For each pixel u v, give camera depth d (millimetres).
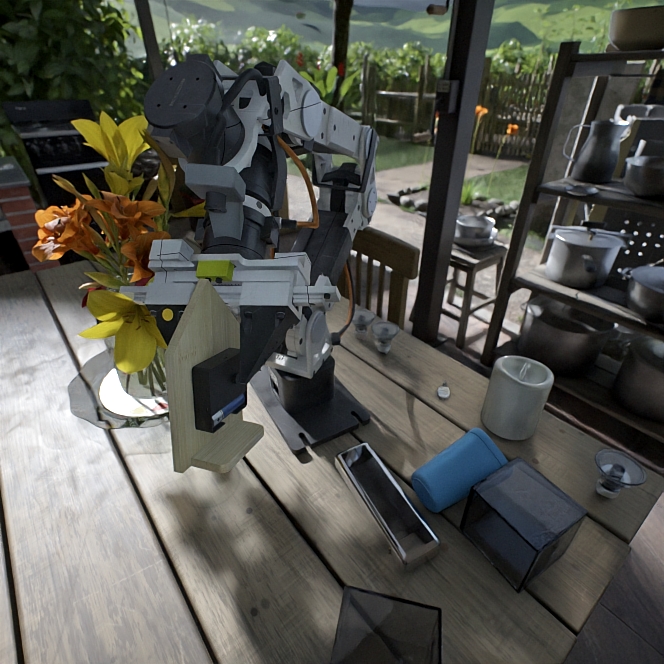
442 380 677
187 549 444
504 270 1689
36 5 3168
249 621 387
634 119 1537
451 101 1473
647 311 1387
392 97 7694
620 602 1099
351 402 620
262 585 413
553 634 377
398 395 648
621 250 1765
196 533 459
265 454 551
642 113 1920
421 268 1922
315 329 529
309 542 459
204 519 473
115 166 580
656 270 1417
